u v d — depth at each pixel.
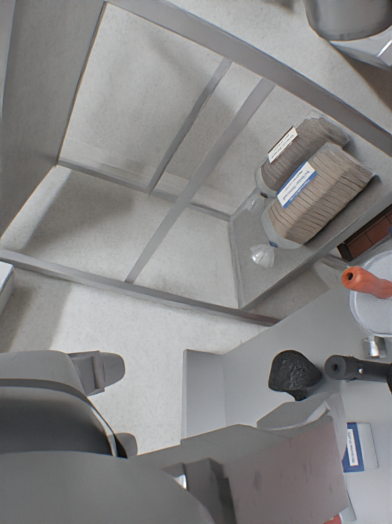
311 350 0.496
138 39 0.852
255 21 0.811
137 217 1.003
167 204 1.132
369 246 1.512
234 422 0.600
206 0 0.763
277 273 0.763
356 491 0.323
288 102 1.034
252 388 0.595
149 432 0.566
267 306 1.002
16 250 0.705
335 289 0.499
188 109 1.062
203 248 1.052
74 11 0.429
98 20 0.570
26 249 0.721
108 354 0.168
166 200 1.147
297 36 0.843
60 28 0.415
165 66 0.928
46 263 0.638
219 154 0.442
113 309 0.731
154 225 1.016
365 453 0.316
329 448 0.065
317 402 0.088
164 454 0.062
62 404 0.053
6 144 0.445
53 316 0.643
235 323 0.885
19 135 0.483
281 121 1.099
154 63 0.918
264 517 0.052
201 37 0.289
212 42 0.294
